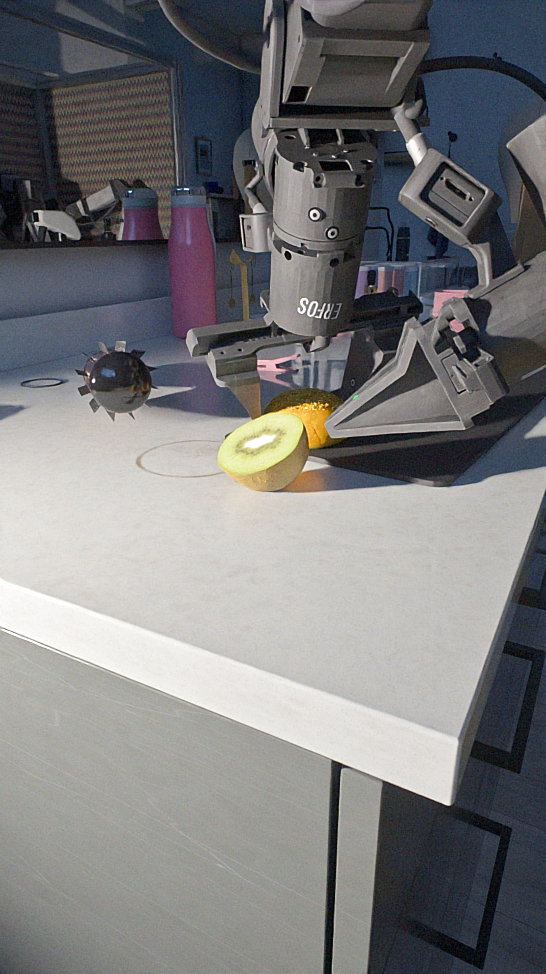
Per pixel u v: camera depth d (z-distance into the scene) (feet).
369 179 1.134
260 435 1.294
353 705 0.724
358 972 0.896
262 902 0.940
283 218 1.185
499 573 0.996
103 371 1.593
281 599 0.931
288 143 1.155
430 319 1.254
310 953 0.925
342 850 0.825
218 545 1.094
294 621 0.878
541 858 3.560
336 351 2.873
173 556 1.058
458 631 0.852
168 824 0.992
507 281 1.087
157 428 1.758
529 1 7.260
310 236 1.176
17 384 2.296
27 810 1.215
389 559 1.042
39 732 1.091
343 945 0.892
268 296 1.425
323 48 0.897
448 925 2.097
